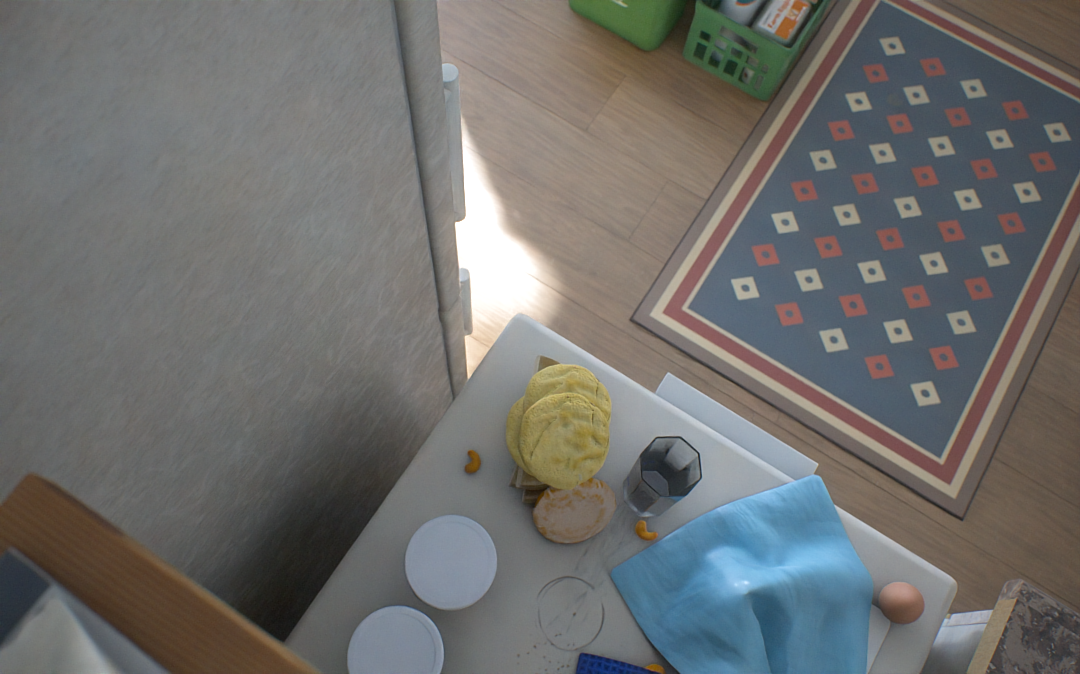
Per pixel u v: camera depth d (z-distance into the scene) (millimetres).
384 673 823
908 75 2226
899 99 2201
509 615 947
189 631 319
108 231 494
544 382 915
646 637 945
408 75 734
